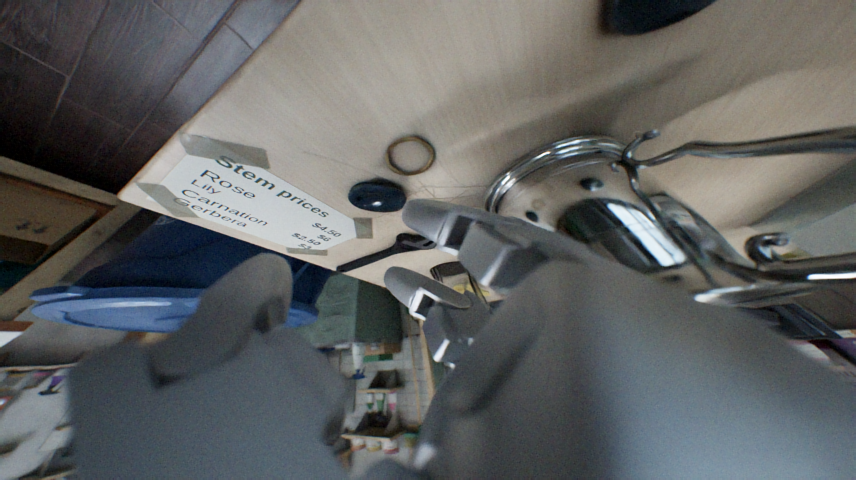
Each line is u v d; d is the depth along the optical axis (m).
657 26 0.082
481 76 0.098
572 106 0.114
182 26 0.601
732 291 0.068
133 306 0.536
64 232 0.826
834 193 0.209
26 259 0.899
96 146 0.885
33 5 0.547
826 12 0.087
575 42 0.090
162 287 0.508
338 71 0.093
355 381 2.029
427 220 0.097
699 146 0.091
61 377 1.724
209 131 0.111
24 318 1.761
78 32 0.595
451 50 0.089
